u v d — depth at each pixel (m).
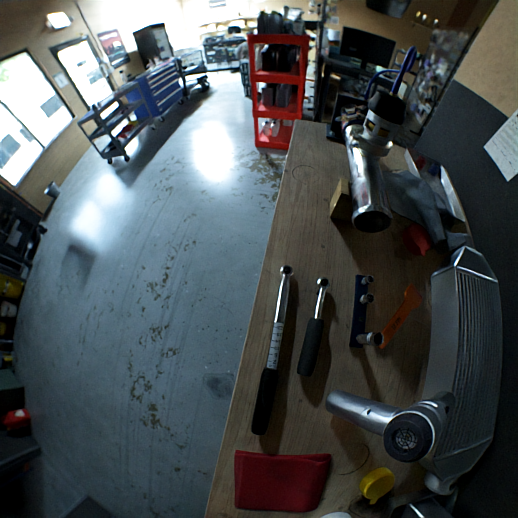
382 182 0.252
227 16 2.349
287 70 1.044
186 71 2.151
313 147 0.445
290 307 0.299
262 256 1.306
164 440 0.825
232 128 1.938
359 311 0.282
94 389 0.926
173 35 2.469
